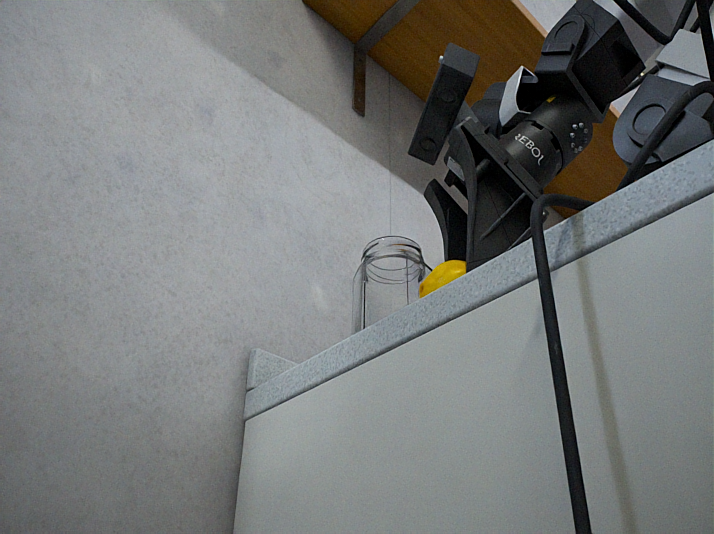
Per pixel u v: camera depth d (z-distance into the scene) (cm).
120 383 51.0
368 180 86.4
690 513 25.7
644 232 31.8
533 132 53.2
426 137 57.6
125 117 61.1
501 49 97.2
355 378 46.5
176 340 56.1
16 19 56.5
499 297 38.1
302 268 70.9
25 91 54.6
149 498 49.3
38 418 45.7
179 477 51.7
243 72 76.1
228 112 71.7
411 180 94.4
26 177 51.8
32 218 50.9
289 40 85.3
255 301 64.3
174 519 50.1
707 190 29.9
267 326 64.2
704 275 28.6
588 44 53.6
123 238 56.1
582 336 32.6
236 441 56.7
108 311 52.6
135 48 65.3
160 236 59.0
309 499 45.8
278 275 67.9
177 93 67.2
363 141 89.1
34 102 54.8
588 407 30.9
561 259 35.2
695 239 29.6
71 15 61.0
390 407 42.3
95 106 59.1
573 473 26.2
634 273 31.5
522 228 48.4
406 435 40.2
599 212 34.3
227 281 62.6
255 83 76.9
